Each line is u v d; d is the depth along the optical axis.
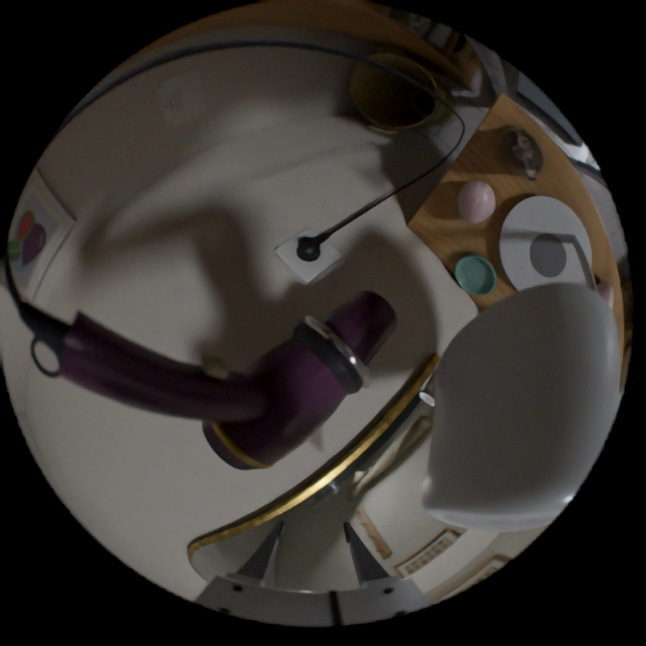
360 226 0.354
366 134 0.508
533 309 0.059
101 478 0.119
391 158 0.466
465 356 0.097
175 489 0.177
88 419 0.167
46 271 0.149
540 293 0.057
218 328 0.270
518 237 0.175
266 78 0.267
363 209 0.370
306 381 0.143
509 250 0.202
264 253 0.313
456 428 0.074
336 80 0.369
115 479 0.138
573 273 0.101
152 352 0.075
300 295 0.300
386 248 0.347
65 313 0.211
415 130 0.633
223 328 0.271
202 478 0.197
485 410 0.061
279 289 0.298
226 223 0.322
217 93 0.240
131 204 0.317
